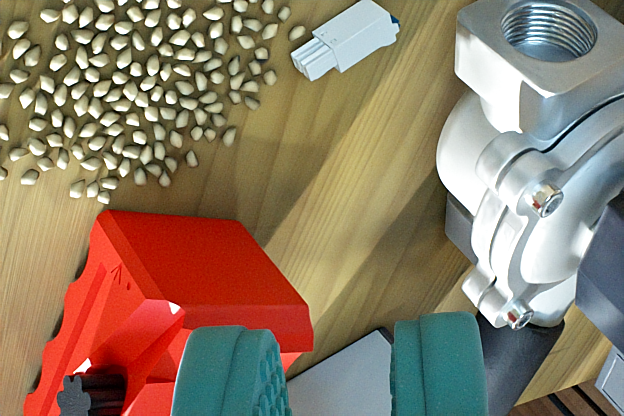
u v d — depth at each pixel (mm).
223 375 99
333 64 236
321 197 286
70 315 242
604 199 245
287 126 257
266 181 266
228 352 102
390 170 298
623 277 236
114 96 211
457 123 271
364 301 340
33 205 222
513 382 382
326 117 264
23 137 207
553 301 362
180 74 221
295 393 338
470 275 286
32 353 255
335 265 314
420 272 350
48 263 237
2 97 193
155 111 222
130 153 226
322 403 334
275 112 251
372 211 306
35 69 198
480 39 242
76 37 196
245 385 98
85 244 241
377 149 287
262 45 233
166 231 242
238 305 225
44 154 214
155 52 215
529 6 254
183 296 217
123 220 235
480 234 262
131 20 205
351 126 273
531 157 229
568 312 472
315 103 258
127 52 207
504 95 245
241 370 100
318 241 300
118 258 224
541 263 258
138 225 237
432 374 94
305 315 241
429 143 301
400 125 286
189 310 214
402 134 289
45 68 199
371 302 343
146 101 218
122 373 235
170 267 226
